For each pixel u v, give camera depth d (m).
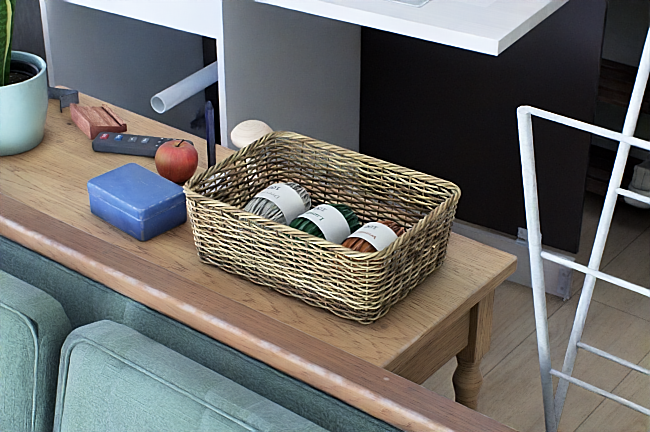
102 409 1.493
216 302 1.588
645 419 2.625
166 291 1.603
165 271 1.656
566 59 2.764
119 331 1.532
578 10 2.698
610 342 2.863
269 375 1.517
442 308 1.658
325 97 2.963
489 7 2.338
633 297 3.023
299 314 1.646
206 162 2.018
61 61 2.862
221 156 2.036
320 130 2.986
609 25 3.401
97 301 1.676
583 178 2.870
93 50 2.948
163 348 1.508
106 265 1.656
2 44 1.937
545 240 2.999
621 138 1.233
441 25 2.258
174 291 1.605
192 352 1.584
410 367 1.692
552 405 1.616
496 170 2.989
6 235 1.763
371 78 3.070
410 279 1.665
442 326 1.647
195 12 2.543
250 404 1.407
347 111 3.077
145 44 3.110
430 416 1.387
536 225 1.396
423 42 2.945
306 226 1.694
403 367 1.675
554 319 2.942
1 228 1.766
